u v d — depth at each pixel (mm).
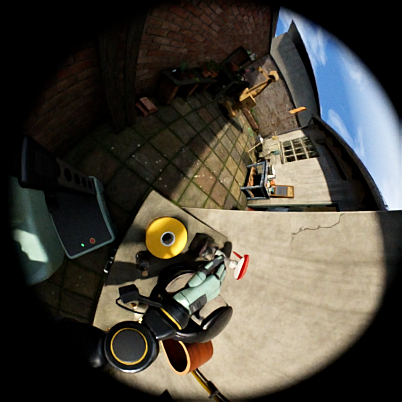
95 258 519
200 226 413
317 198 1302
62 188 156
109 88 271
